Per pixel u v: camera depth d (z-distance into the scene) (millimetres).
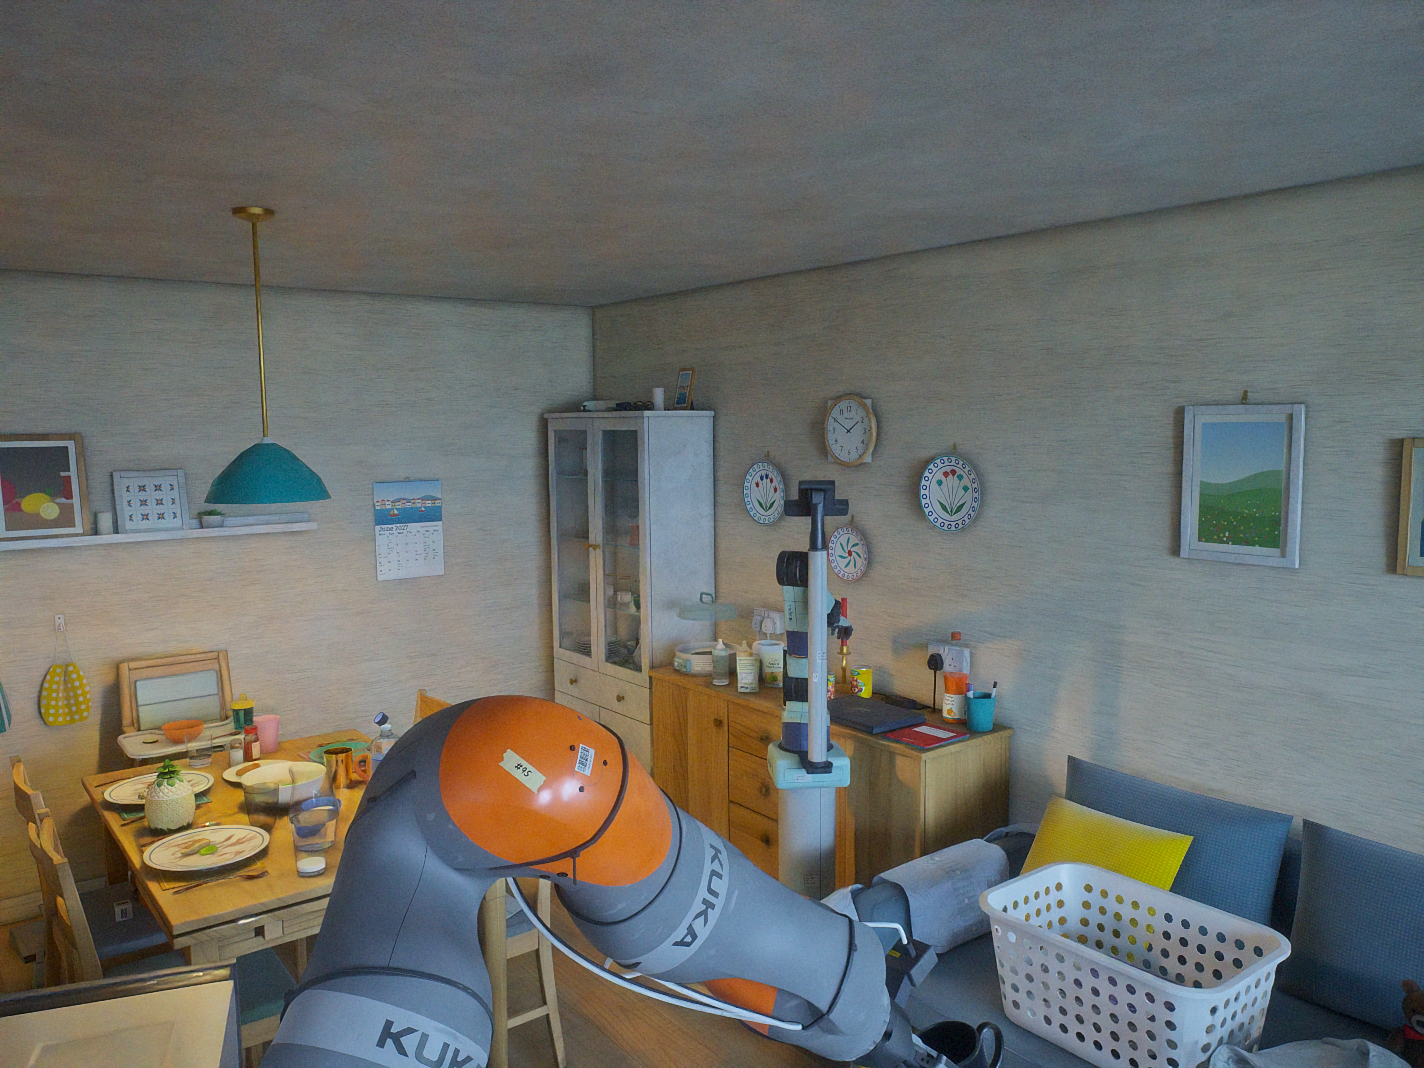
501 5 1430
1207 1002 2042
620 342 4997
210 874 2460
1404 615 2502
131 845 2648
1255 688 2788
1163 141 2175
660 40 1568
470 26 1504
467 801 762
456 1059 690
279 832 2722
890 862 3289
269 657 4393
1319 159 2342
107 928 2852
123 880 3177
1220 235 2774
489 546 4945
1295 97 1883
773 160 2298
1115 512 3066
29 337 3812
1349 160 2355
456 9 1442
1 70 1668
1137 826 2713
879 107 1916
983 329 3379
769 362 4187
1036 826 3070
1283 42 1604
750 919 934
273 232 3090
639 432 4314
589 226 3049
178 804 2724
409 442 4679
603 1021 3224
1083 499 3144
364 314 4518
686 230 3130
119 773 3200
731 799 3896
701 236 3234
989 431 3390
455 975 711
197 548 4197
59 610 3932
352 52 1604
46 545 3788
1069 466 3173
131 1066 1581
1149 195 2705
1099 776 2914
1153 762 3029
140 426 4045
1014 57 1658
